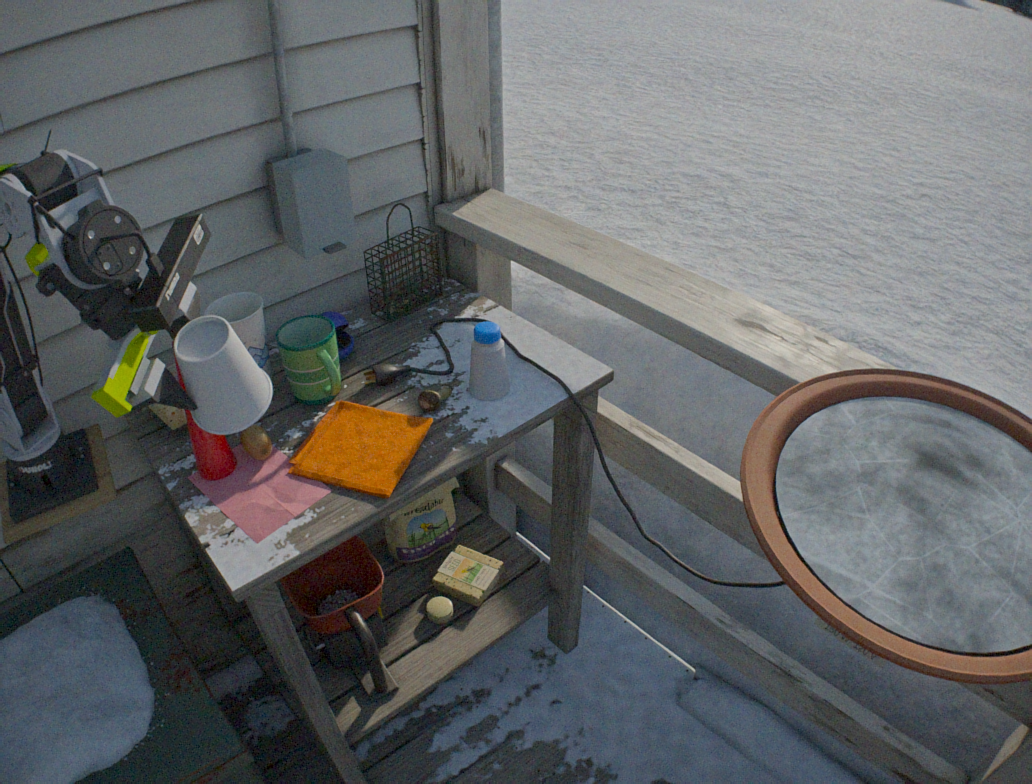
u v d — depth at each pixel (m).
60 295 0.907
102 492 0.873
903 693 1.133
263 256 1.140
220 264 1.078
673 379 1.608
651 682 1.478
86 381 0.988
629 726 1.389
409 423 1.006
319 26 1.011
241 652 1.476
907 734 1.126
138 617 0.938
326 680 1.257
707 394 1.539
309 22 0.998
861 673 1.198
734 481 1.125
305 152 1.072
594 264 1.113
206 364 0.606
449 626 1.372
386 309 1.227
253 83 0.987
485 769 1.313
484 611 1.403
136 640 0.904
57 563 1.058
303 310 1.238
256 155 1.045
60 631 0.869
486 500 1.697
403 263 1.354
